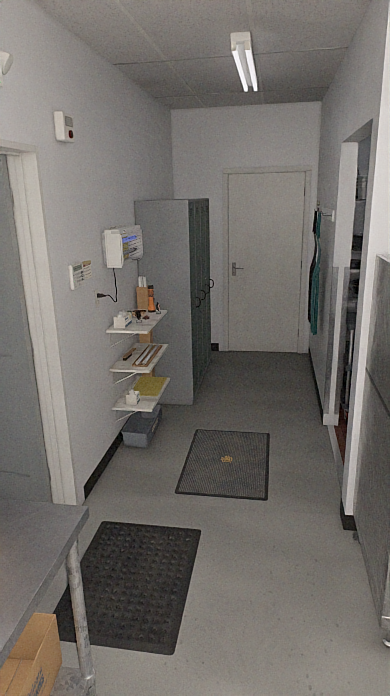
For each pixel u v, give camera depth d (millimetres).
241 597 2273
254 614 2179
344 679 1878
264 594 2287
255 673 1911
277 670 1921
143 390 3792
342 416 4079
